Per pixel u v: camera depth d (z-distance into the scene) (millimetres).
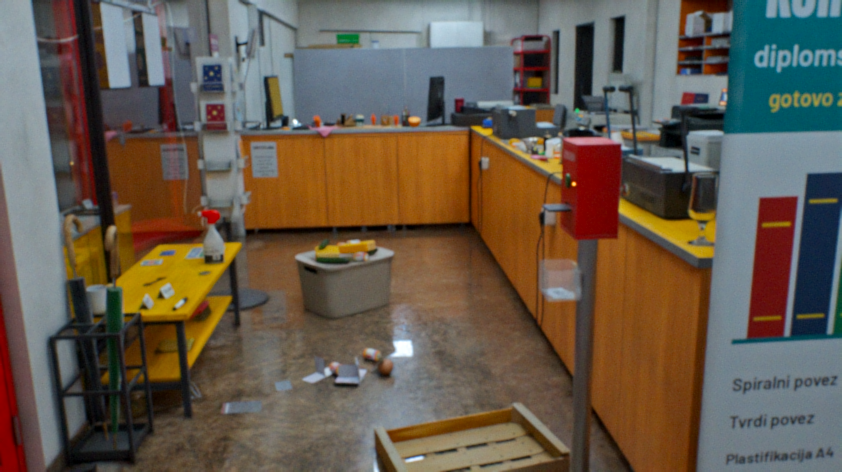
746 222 1587
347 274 4078
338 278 4047
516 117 4899
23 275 2345
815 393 1702
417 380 3276
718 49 6743
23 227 2355
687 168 2226
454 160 6223
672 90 7486
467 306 4288
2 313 2322
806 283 1635
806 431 1724
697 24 6975
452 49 7815
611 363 2590
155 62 4283
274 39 8978
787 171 1570
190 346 3261
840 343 1679
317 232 6341
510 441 2725
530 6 12816
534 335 3803
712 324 1635
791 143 1557
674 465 2053
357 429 2837
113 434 2653
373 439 2758
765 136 1548
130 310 2878
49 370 2507
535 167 3673
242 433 2822
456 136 6178
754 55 1506
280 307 4330
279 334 3883
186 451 2694
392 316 4136
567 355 3201
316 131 6080
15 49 2338
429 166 6220
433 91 6028
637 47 8110
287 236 6206
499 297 4446
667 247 2025
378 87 7854
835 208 1601
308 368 3430
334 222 6276
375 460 2609
